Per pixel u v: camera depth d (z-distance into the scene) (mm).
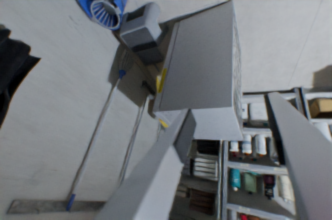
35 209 845
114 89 1380
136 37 1271
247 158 1944
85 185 1166
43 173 919
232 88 759
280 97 68
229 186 1884
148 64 1822
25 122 846
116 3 1013
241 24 1222
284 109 61
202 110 801
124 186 61
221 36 962
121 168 1521
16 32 817
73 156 1086
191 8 1194
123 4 1091
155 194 58
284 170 1404
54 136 977
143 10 1288
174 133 79
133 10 1306
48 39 954
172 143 74
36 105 893
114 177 1435
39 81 908
